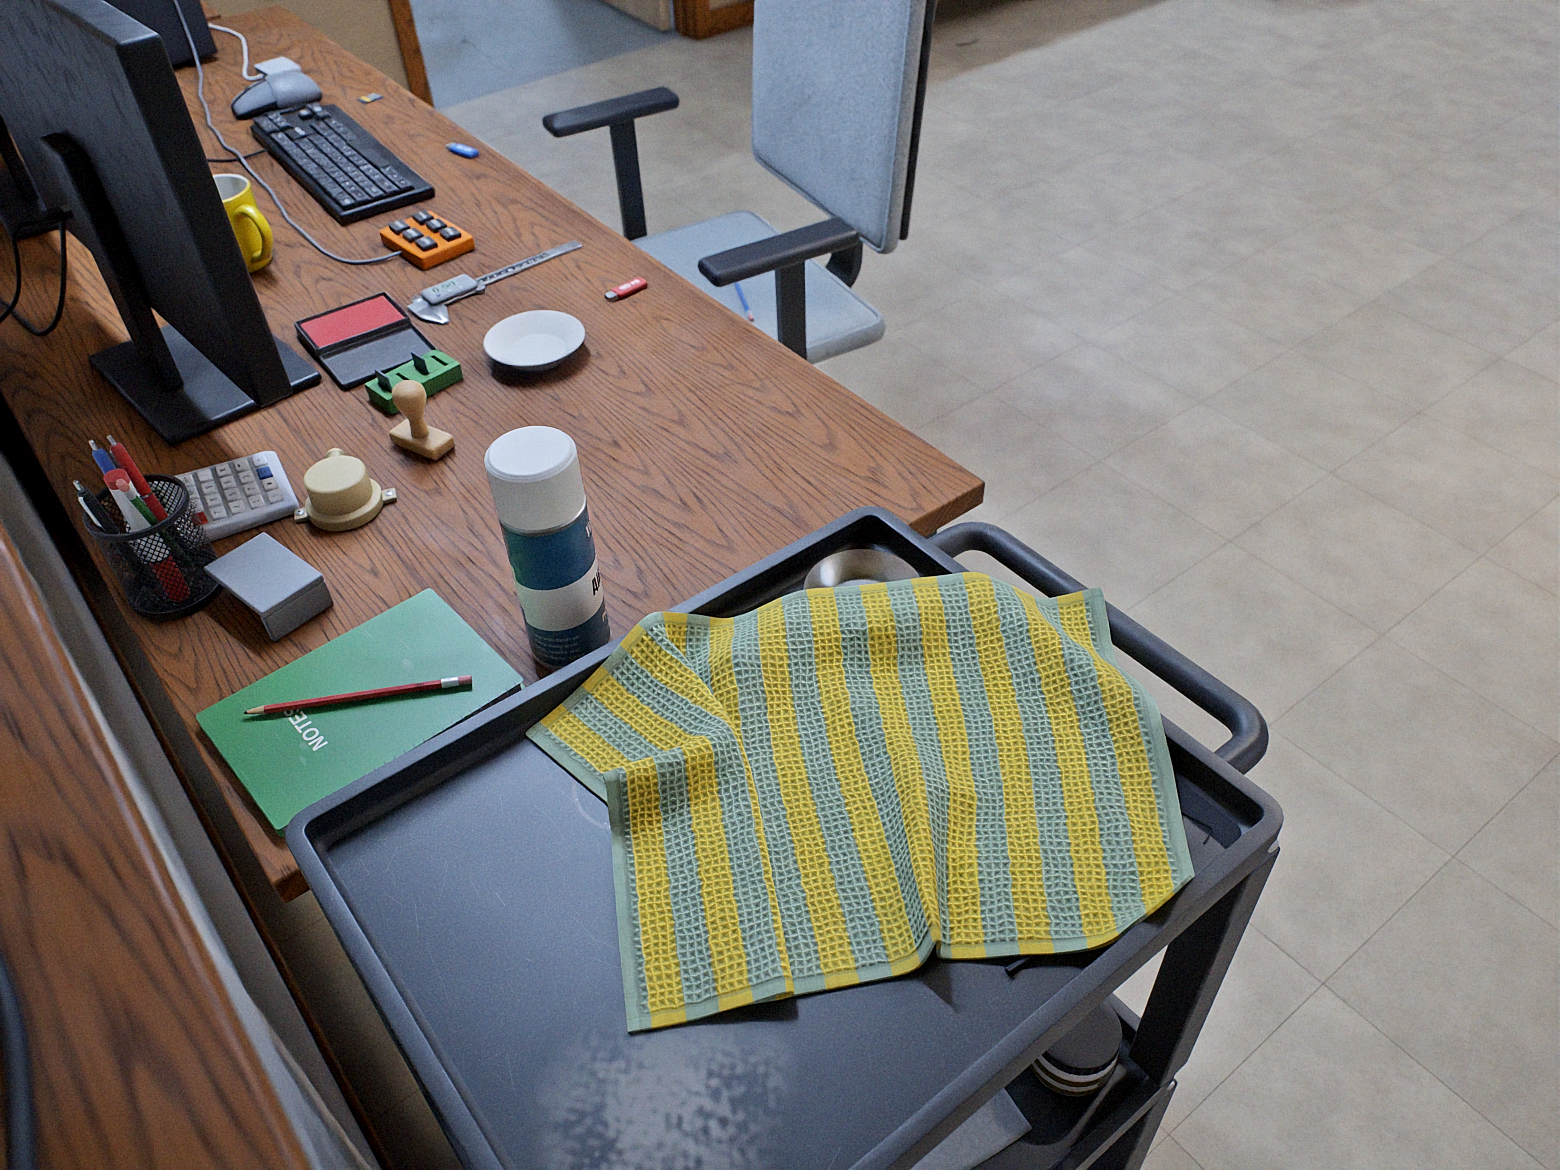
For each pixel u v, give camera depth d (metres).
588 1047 0.679
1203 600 2.075
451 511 1.142
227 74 1.954
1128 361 2.604
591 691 0.859
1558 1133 1.422
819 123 1.874
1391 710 1.889
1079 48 3.901
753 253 1.626
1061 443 2.403
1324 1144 1.420
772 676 0.855
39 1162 0.338
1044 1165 0.953
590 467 1.185
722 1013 0.691
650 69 3.871
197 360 1.321
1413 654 1.972
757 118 2.034
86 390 1.306
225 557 1.049
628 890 0.747
